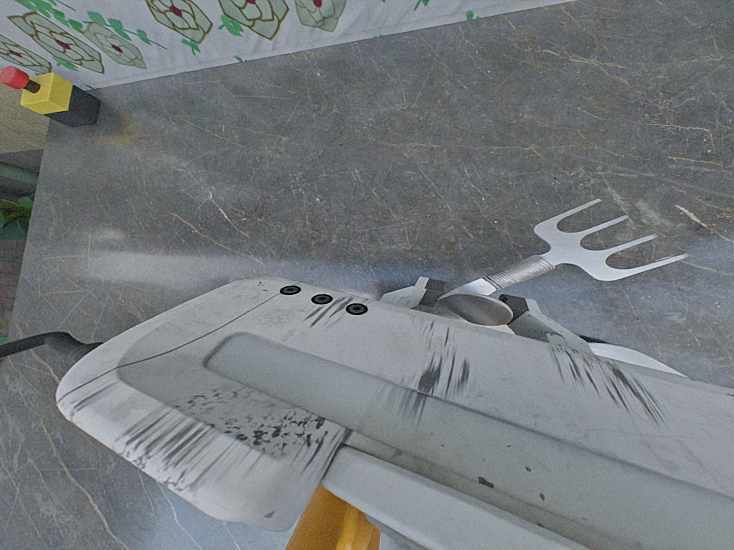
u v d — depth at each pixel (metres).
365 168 0.277
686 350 0.199
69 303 0.380
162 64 0.342
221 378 0.053
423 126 0.264
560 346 0.072
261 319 0.073
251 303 0.080
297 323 0.072
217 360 0.060
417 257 0.256
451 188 0.252
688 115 0.209
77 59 0.343
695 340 0.198
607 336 0.212
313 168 0.293
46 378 0.381
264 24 0.278
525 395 0.054
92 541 0.337
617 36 0.226
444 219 0.252
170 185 0.346
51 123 0.420
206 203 0.328
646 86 0.218
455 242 0.248
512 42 0.247
